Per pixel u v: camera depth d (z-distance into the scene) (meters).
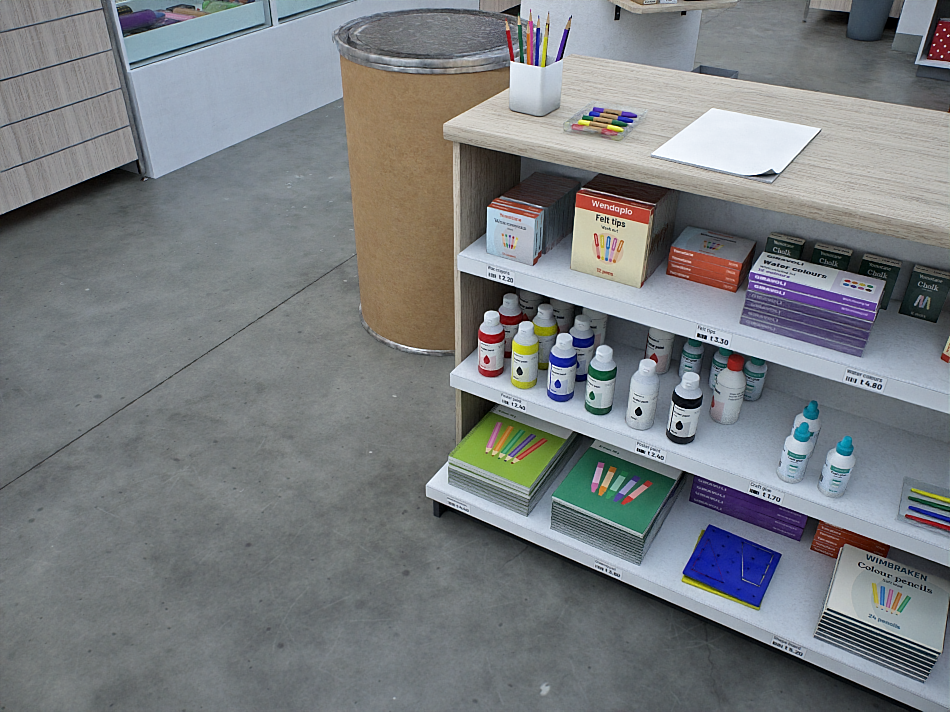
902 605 1.565
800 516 1.788
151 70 3.564
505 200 1.689
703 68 4.200
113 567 1.912
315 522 2.029
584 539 1.813
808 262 1.469
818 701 1.641
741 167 1.390
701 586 1.711
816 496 1.542
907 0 5.398
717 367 1.770
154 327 2.742
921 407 1.658
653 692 1.656
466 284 1.800
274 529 2.010
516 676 1.684
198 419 2.352
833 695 1.652
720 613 1.674
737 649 1.738
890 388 1.382
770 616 1.661
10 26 3.018
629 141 1.503
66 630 1.770
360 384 2.489
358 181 2.424
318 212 3.468
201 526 2.017
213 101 3.909
